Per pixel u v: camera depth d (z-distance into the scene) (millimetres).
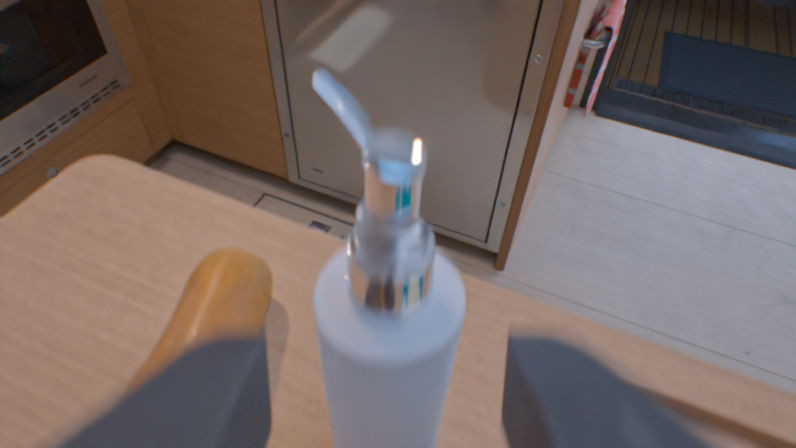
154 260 371
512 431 115
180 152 1589
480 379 321
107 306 345
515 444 112
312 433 296
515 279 1326
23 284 354
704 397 319
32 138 1186
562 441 86
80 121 1227
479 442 296
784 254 1415
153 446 84
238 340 114
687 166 1637
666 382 325
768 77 1984
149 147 1453
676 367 332
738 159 1669
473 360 330
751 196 1559
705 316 1275
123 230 388
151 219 396
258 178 1529
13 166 1114
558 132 1724
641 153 1670
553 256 1379
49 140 1171
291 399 309
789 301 1314
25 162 1136
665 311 1280
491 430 301
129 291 353
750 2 2406
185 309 291
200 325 281
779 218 1503
